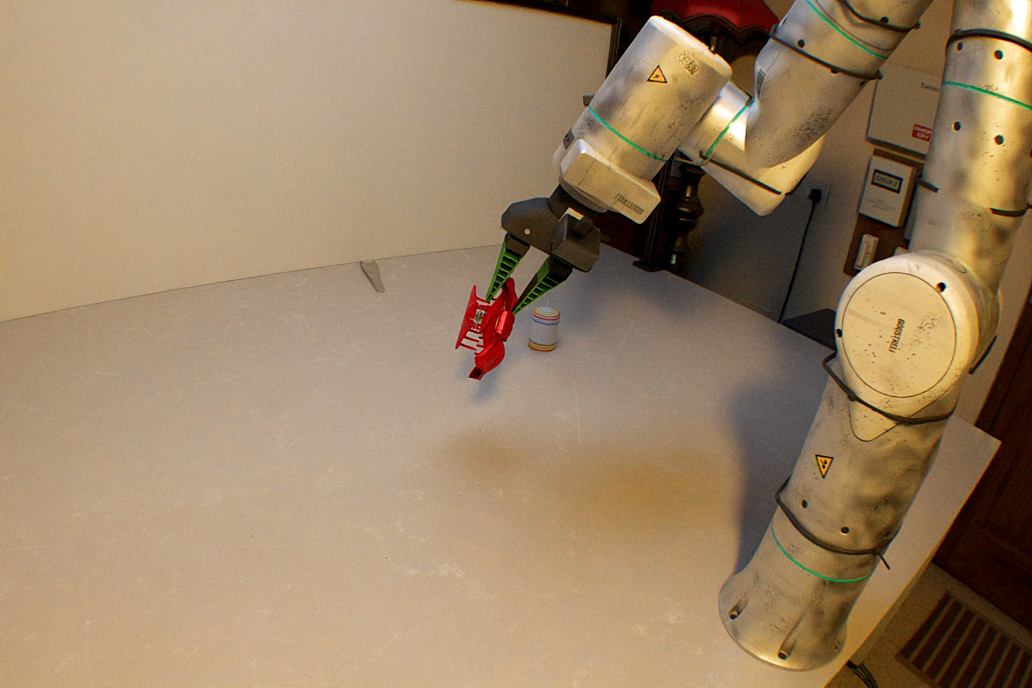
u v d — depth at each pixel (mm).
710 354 1237
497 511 767
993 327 444
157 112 1102
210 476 766
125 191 1135
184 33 1058
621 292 1505
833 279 1901
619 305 1426
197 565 631
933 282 388
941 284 397
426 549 698
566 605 638
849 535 497
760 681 549
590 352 1191
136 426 840
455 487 802
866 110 1657
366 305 1293
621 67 561
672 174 2388
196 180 1213
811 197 1875
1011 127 367
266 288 1331
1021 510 1396
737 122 598
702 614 632
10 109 927
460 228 1653
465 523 743
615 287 1533
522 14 1455
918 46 1444
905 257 415
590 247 606
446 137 1505
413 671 548
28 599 539
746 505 808
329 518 726
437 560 684
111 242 1162
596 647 589
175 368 996
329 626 585
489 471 838
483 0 1380
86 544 626
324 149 1345
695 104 548
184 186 1203
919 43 1438
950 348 384
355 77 1305
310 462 817
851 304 447
